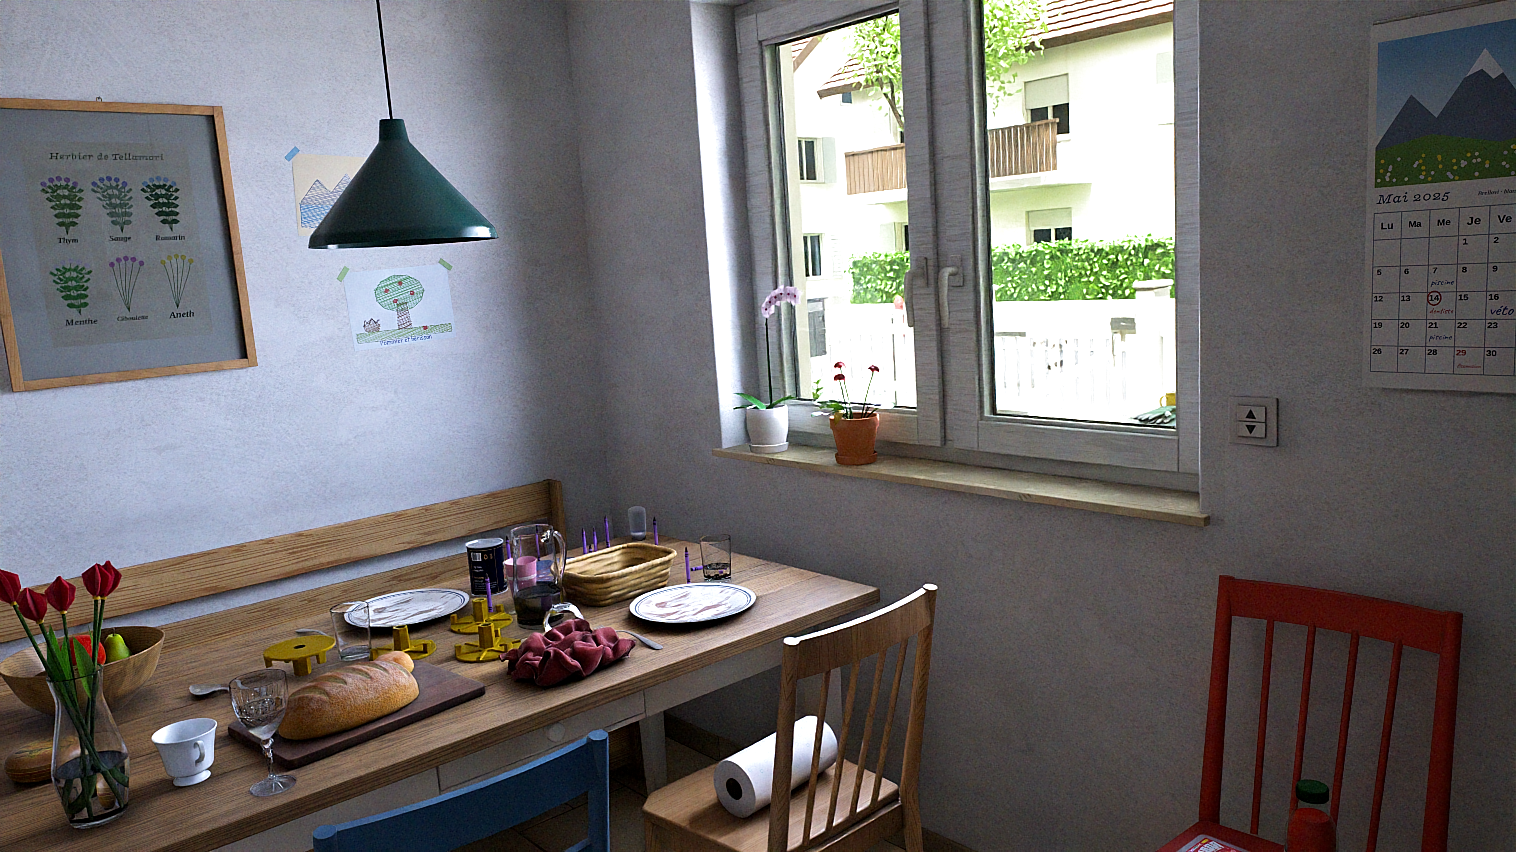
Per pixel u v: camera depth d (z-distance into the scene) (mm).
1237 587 1911
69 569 2549
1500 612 1676
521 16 3206
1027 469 2477
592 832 1472
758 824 2010
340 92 2878
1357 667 1850
